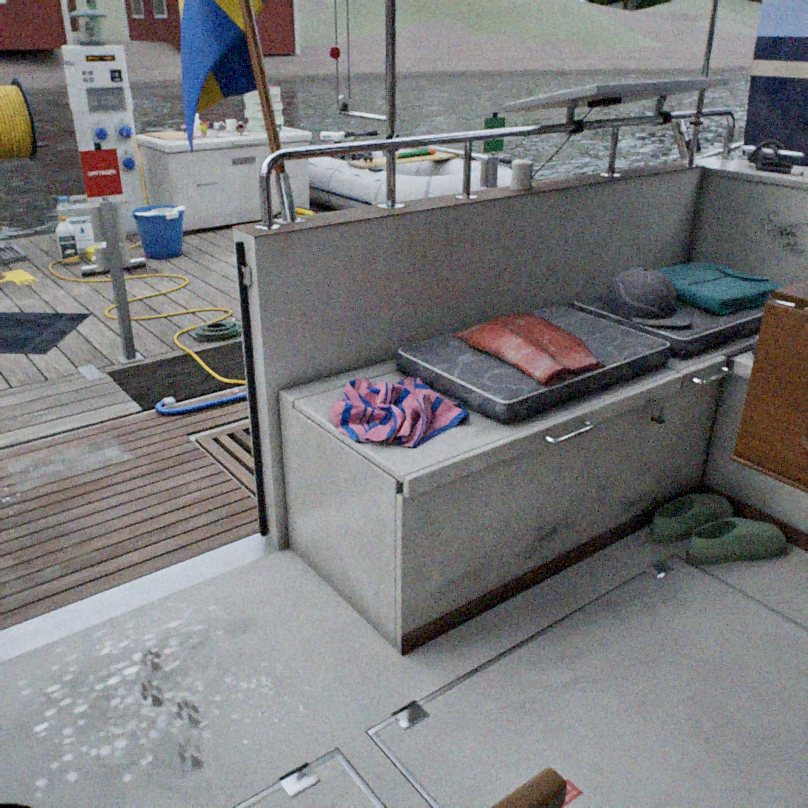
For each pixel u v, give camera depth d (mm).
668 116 2383
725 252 2537
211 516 2157
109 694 1584
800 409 1678
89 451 2481
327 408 1753
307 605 1828
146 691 1592
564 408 1757
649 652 1695
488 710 1550
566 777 1413
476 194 2077
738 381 2055
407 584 1615
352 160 6152
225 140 4913
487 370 1776
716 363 2010
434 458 1553
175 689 1597
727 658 1680
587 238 2306
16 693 1586
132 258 4515
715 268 2399
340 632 1748
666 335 2027
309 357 1863
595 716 1538
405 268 1942
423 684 1611
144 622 1775
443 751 1463
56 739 1484
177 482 2316
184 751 1461
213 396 2850
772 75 3184
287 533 2013
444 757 1451
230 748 1467
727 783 1403
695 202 2560
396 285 1943
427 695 1585
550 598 1853
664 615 1801
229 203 5092
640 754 1458
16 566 1956
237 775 1415
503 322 2038
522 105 2207
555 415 1726
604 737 1493
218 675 1631
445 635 1740
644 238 2467
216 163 4942
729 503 2156
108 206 2886
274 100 5206
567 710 1551
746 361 2009
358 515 1676
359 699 1575
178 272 4268
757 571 1947
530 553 1841
